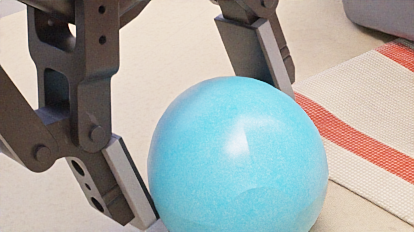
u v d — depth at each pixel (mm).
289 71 348
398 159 364
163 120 318
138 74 444
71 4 279
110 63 285
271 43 333
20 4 1944
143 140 399
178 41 465
